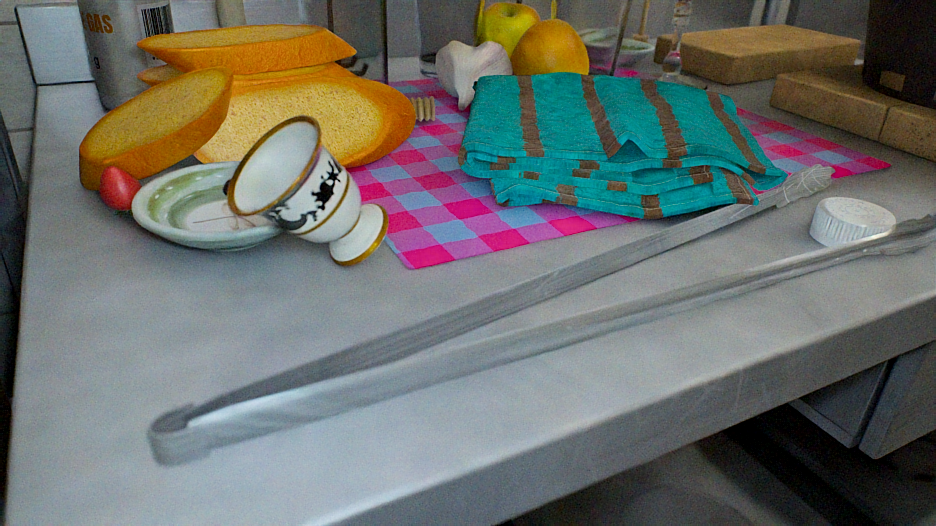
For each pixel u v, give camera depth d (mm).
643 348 307
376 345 282
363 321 316
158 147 371
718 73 731
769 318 333
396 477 235
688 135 450
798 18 1021
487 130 463
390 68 733
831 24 1062
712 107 545
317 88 444
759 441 1461
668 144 445
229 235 340
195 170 406
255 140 430
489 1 795
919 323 367
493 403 270
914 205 463
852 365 351
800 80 630
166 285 337
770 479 1102
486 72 599
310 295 334
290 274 351
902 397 470
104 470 233
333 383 253
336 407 256
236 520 217
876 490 1124
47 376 274
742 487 1085
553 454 261
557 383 283
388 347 287
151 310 317
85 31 542
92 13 527
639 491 1069
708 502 1056
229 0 543
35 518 214
